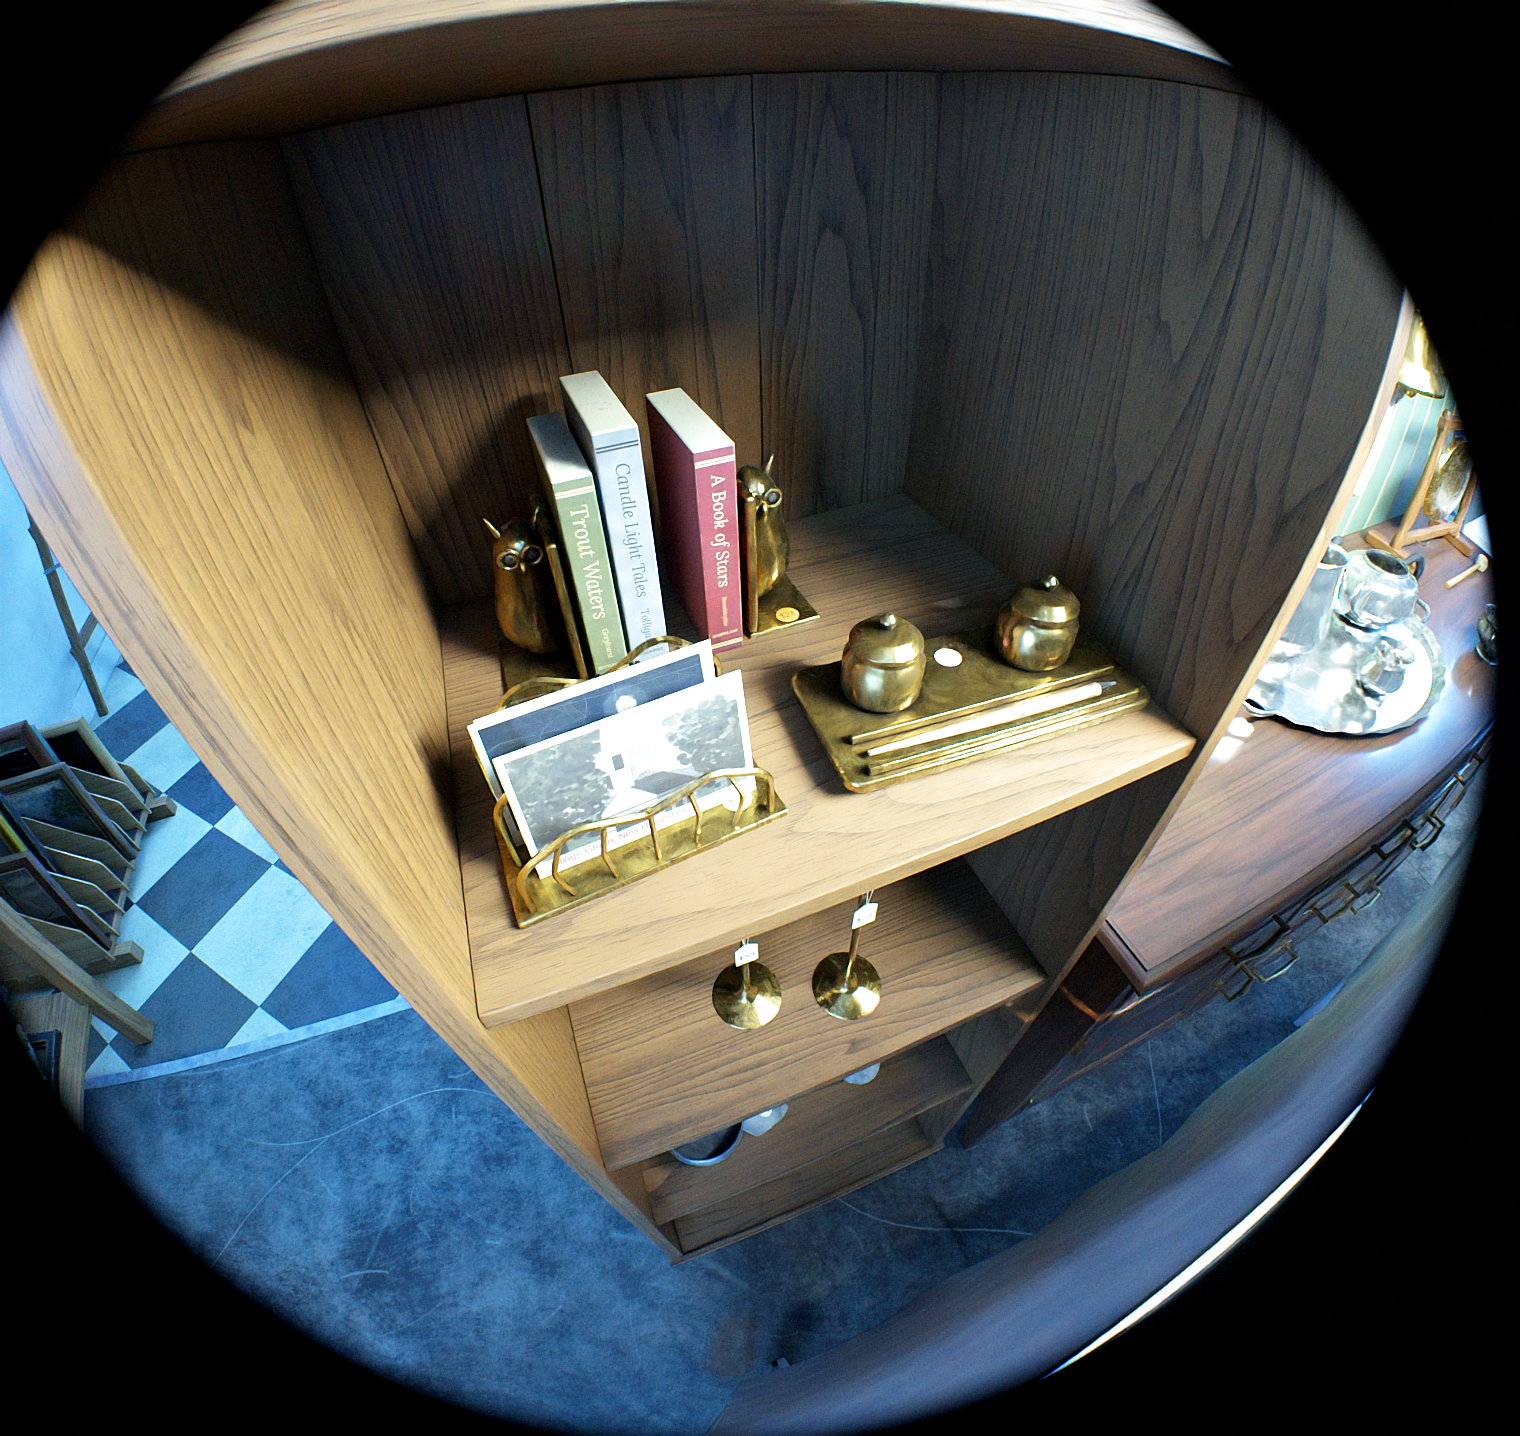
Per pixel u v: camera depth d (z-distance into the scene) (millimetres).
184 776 2100
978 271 514
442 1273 1111
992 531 594
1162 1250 119
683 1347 1016
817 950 725
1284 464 333
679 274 510
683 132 449
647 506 435
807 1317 1042
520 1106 410
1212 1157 236
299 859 221
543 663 536
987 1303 221
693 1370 986
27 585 2128
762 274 531
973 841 402
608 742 365
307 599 265
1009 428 537
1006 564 588
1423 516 1196
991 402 548
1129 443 430
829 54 285
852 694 450
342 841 232
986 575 592
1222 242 325
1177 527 413
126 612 153
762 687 505
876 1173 1134
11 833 1373
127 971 1580
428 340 478
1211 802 751
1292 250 289
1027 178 437
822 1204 1120
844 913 755
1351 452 296
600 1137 599
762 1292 1078
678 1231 1089
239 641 193
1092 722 436
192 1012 1503
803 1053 646
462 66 188
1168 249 358
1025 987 675
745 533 488
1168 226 352
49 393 120
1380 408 280
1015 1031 777
